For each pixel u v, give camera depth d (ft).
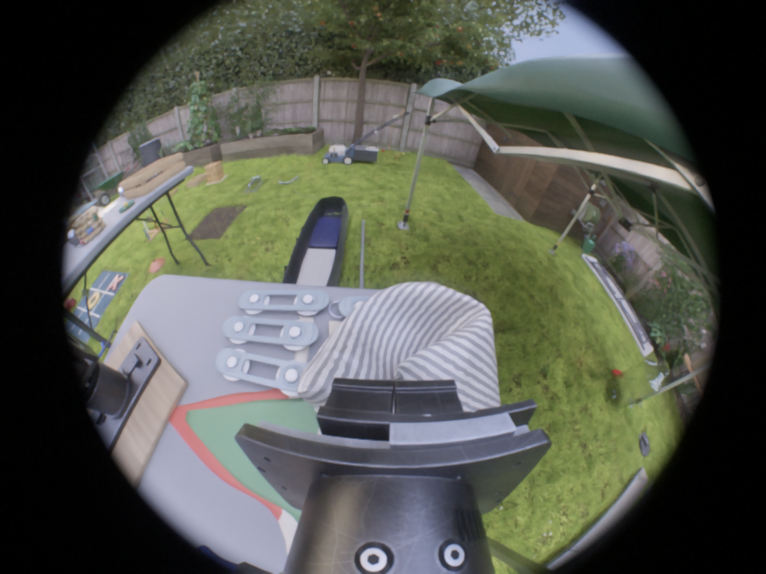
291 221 5.320
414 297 0.755
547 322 4.140
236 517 0.258
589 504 1.191
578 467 1.826
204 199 5.774
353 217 5.889
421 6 4.341
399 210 6.351
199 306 0.766
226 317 0.773
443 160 13.209
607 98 0.350
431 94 2.473
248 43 6.133
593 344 3.898
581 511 1.172
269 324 0.775
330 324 0.846
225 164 8.634
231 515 0.256
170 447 0.320
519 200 8.835
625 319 4.871
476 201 8.440
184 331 0.657
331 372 0.446
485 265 5.345
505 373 3.224
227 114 8.676
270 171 8.052
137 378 0.379
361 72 7.618
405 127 11.598
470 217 7.180
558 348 3.777
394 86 9.421
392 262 4.806
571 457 1.997
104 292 2.196
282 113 9.877
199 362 0.597
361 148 8.870
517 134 8.090
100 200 4.355
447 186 9.019
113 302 2.174
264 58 7.019
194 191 6.226
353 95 9.741
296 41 6.960
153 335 0.575
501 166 10.014
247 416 0.530
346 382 0.247
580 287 5.619
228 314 0.786
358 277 4.221
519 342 3.784
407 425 0.174
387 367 0.621
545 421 2.603
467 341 0.579
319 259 4.278
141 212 1.528
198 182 6.788
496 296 4.508
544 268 5.851
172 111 6.446
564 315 4.519
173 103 6.692
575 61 0.406
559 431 2.411
